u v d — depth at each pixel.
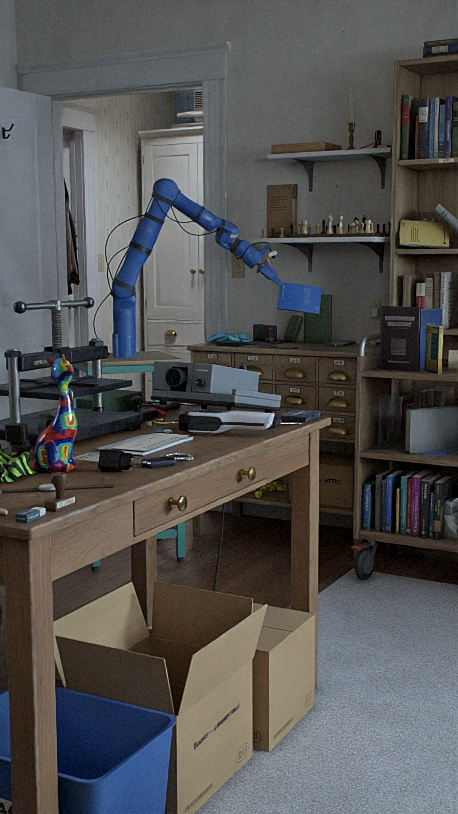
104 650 2.184
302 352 4.116
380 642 3.241
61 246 5.298
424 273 4.272
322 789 2.356
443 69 4.028
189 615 2.549
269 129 4.557
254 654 2.467
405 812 2.260
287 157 4.293
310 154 4.241
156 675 2.138
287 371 4.162
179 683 2.582
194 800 2.254
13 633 1.747
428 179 4.212
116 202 6.877
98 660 2.206
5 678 2.993
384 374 3.731
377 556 4.182
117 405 2.781
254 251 4.107
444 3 4.121
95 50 4.936
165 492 2.092
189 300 6.962
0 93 4.763
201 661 2.170
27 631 1.731
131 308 4.043
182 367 2.701
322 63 4.398
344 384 4.072
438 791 2.348
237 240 4.107
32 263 5.051
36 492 1.914
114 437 2.490
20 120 4.906
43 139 5.043
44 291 5.127
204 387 2.647
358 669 3.032
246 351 4.238
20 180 4.935
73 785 1.836
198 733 2.251
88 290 6.629
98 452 2.301
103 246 6.777
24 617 1.730
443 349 4.277
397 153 3.993
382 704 2.797
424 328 3.837
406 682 2.940
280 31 4.470
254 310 4.713
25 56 5.138
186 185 6.851
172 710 2.157
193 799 2.251
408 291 4.064
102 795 1.841
